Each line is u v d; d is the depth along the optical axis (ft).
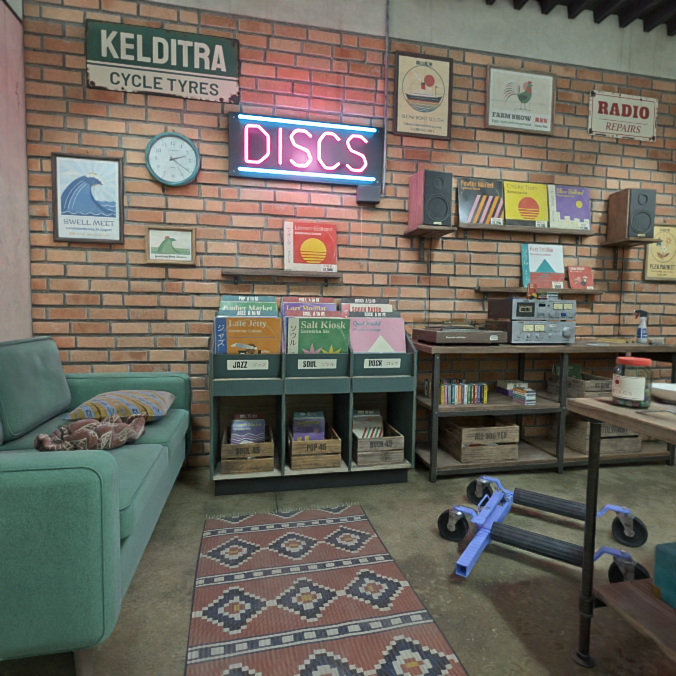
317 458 7.266
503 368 9.450
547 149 9.355
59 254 7.549
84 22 7.418
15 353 5.515
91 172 7.528
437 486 7.543
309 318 6.971
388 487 7.470
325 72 8.294
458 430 7.976
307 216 8.377
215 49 7.817
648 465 8.743
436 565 5.206
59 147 7.437
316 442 7.244
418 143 8.723
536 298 9.473
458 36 8.744
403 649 3.890
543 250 9.407
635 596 3.740
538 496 6.298
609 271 9.833
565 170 9.477
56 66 7.372
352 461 7.643
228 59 7.873
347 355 7.250
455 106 8.840
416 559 5.325
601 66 9.445
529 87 9.102
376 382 7.303
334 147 8.312
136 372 7.437
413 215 8.451
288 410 8.498
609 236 9.627
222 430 8.264
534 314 8.093
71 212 7.505
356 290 8.669
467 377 9.292
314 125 8.208
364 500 6.948
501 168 9.166
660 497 7.228
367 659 3.775
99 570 3.254
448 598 4.612
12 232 6.921
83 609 3.213
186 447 7.497
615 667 3.746
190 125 7.868
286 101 8.151
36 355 6.014
